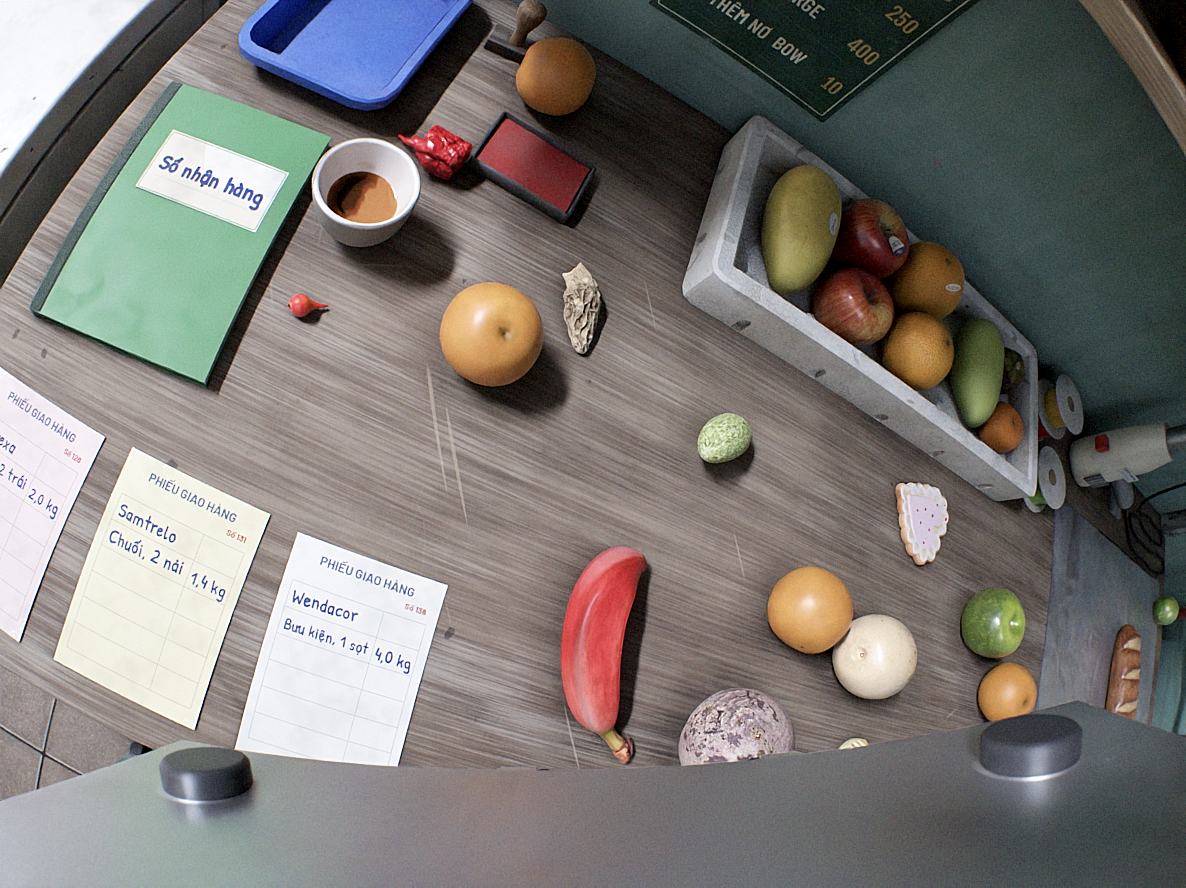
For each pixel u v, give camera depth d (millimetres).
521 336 422
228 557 367
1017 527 744
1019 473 674
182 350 366
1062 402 750
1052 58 431
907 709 594
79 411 336
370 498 418
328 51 461
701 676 499
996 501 730
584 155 556
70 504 322
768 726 433
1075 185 540
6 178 326
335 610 391
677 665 492
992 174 578
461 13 494
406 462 434
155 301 362
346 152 406
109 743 875
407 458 435
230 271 389
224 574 363
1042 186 562
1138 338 684
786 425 591
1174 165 454
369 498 417
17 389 314
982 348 651
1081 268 633
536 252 513
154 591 339
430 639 415
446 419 453
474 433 460
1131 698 770
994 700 608
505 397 476
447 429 451
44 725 817
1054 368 810
